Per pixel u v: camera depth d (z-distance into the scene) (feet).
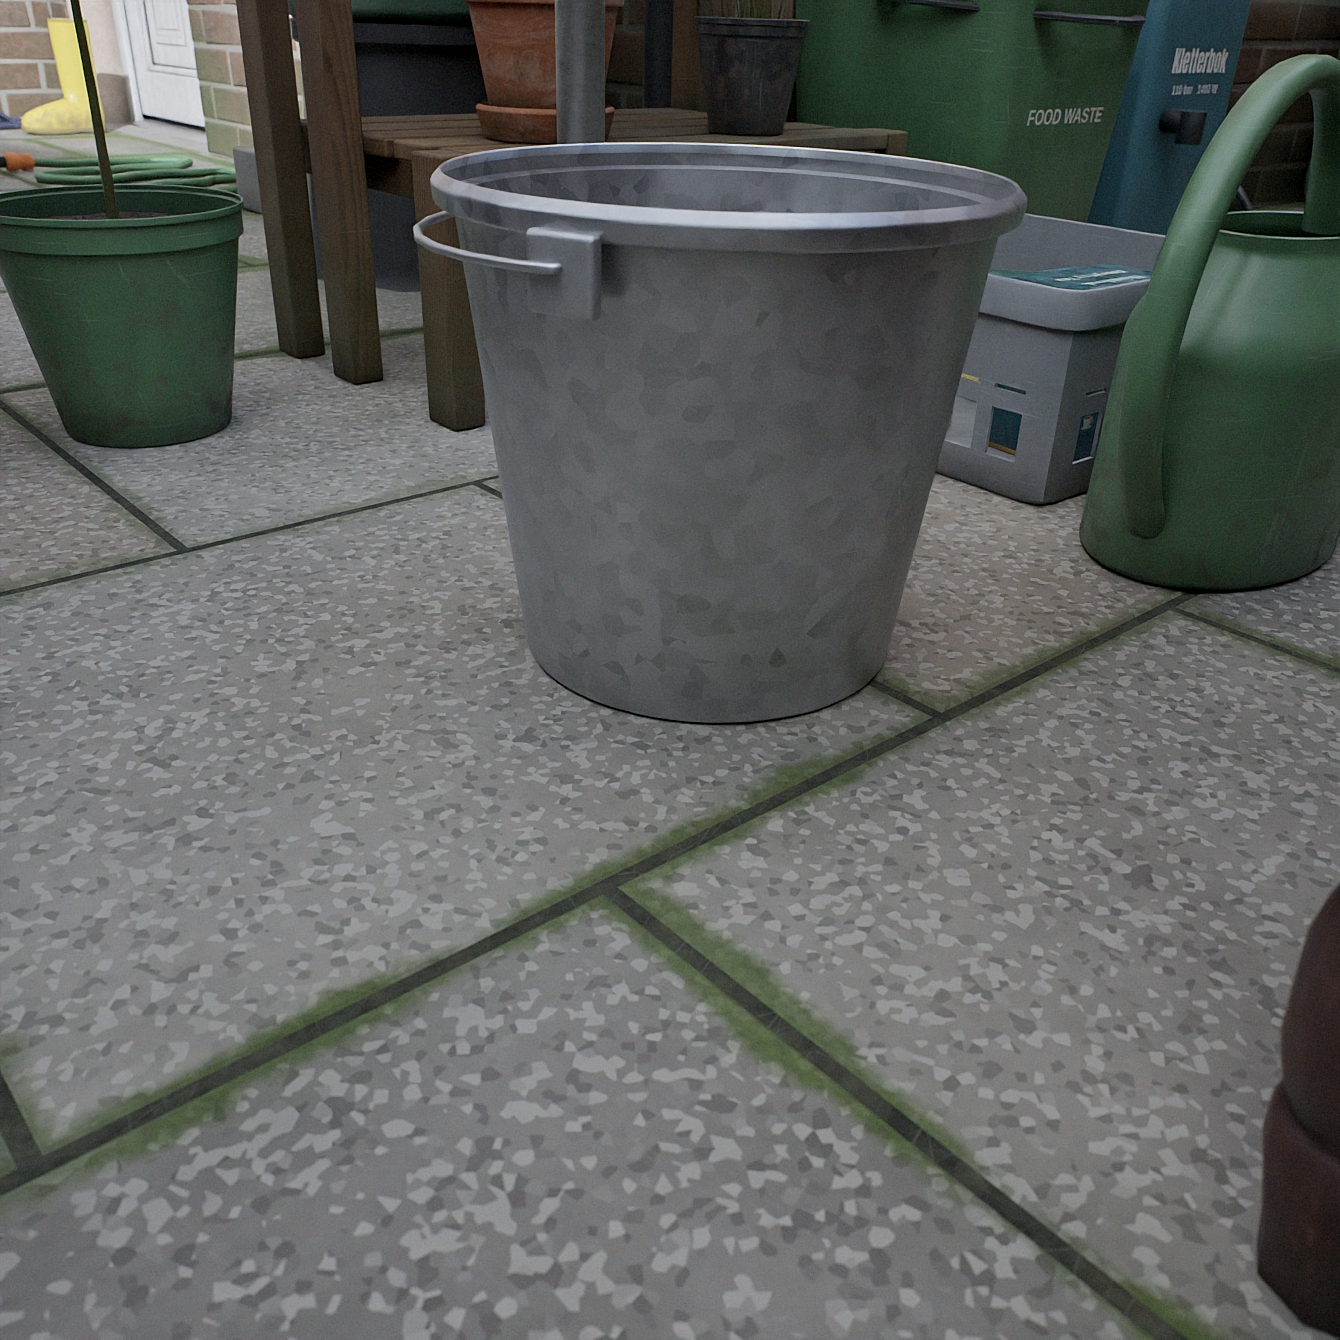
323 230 3.696
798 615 1.977
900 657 2.322
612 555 1.932
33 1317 1.124
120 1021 1.448
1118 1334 1.139
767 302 1.659
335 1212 1.230
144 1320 1.124
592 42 2.981
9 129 10.430
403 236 5.044
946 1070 1.418
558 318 1.750
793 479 1.824
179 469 3.129
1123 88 4.700
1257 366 2.395
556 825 1.818
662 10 4.928
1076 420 2.988
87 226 2.886
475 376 3.427
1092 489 2.762
